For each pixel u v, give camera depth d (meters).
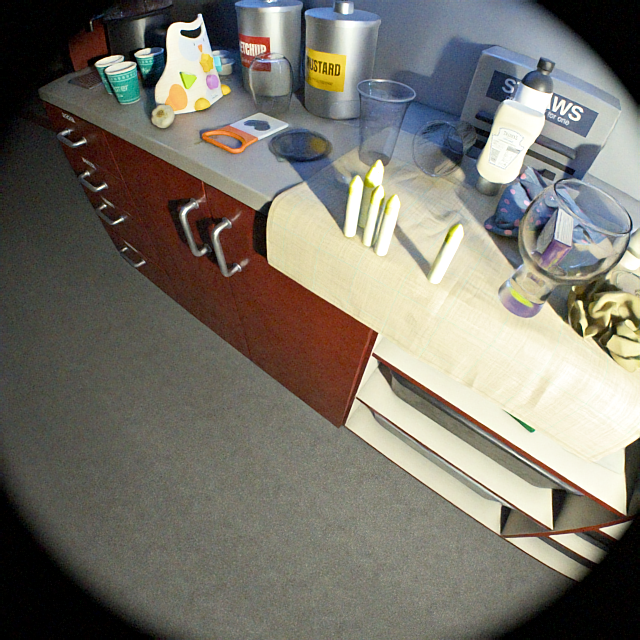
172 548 0.918
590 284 0.396
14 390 1.161
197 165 0.560
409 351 0.471
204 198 0.627
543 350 0.362
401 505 1.036
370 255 0.437
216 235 0.619
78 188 1.982
